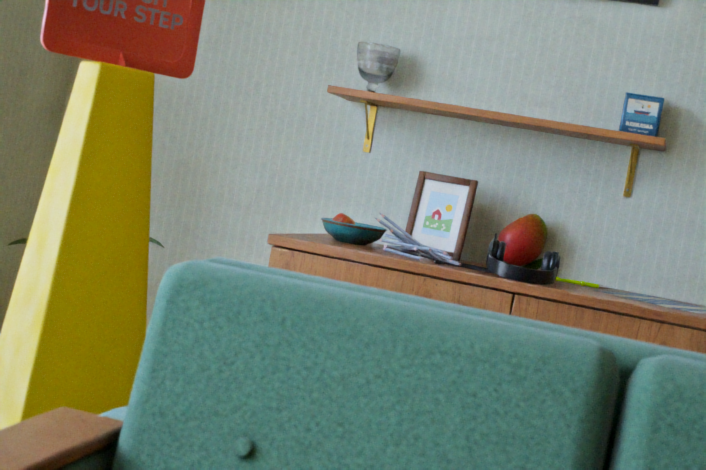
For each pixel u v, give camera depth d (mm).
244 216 3188
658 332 2483
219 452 1326
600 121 2951
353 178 3111
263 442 1318
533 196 2994
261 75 3172
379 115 3092
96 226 1853
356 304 1340
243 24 3183
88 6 1869
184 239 3232
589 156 2958
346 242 2850
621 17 2935
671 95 2907
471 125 3032
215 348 1352
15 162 3127
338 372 1316
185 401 1346
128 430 1359
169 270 1405
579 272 2968
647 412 1243
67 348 1837
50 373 1824
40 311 1829
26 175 3190
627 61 2933
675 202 2908
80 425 1375
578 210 2967
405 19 3072
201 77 3215
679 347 2472
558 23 2974
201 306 1366
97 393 1866
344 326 1326
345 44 3113
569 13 2967
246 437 1323
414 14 3066
